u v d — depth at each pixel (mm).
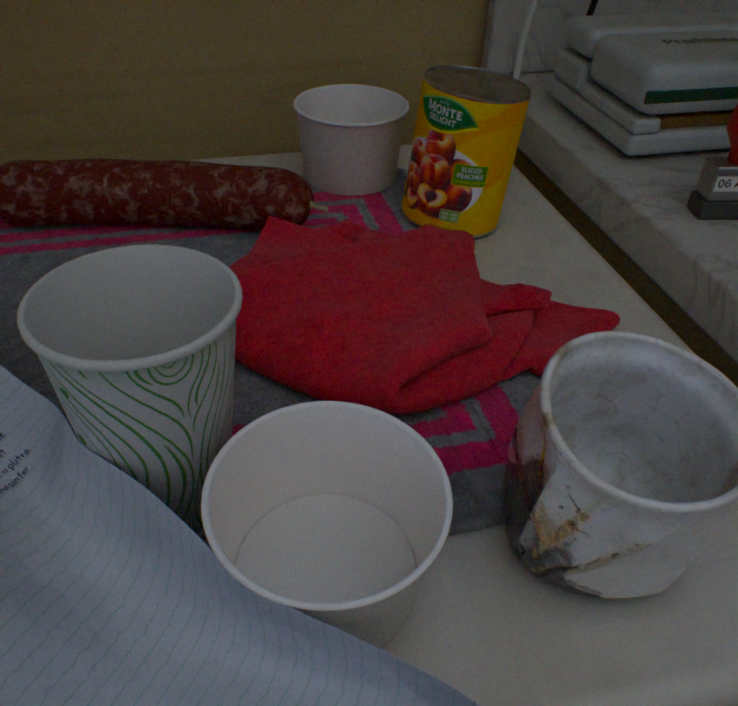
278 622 256
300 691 273
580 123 662
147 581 292
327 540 315
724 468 283
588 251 542
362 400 372
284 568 304
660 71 551
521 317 440
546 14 735
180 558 280
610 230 573
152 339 325
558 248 544
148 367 246
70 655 260
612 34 610
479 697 276
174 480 294
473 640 294
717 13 680
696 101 571
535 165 701
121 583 292
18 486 305
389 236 533
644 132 581
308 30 709
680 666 289
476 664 286
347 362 386
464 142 498
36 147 711
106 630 278
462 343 384
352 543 315
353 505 329
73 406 267
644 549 263
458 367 388
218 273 296
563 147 626
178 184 506
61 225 533
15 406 323
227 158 646
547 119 667
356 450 314
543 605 308
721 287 460
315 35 714
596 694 279
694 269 483
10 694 238
